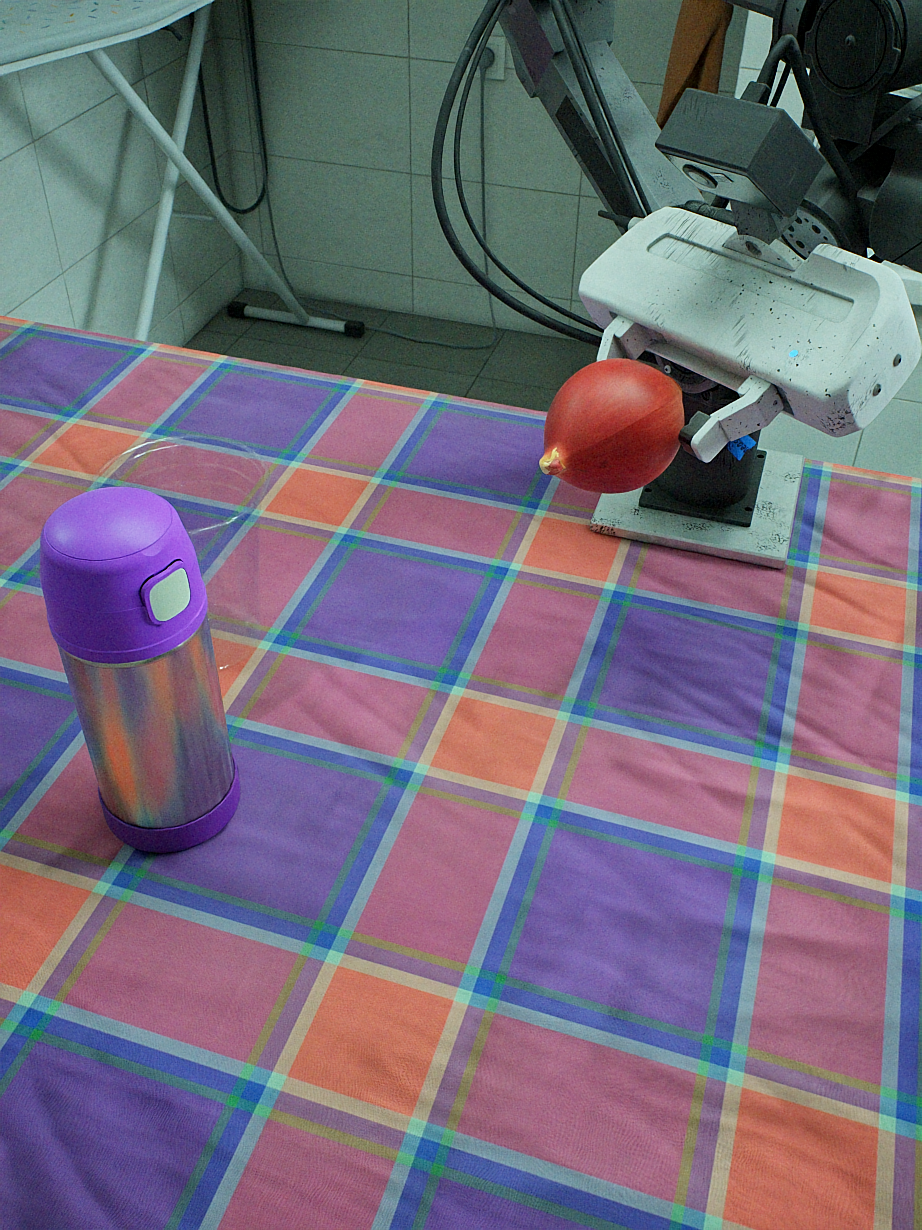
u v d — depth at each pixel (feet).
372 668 2.280
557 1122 1.599
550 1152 1.568
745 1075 1.654
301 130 8.827
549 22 2.433
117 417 2.971
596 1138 1.583
